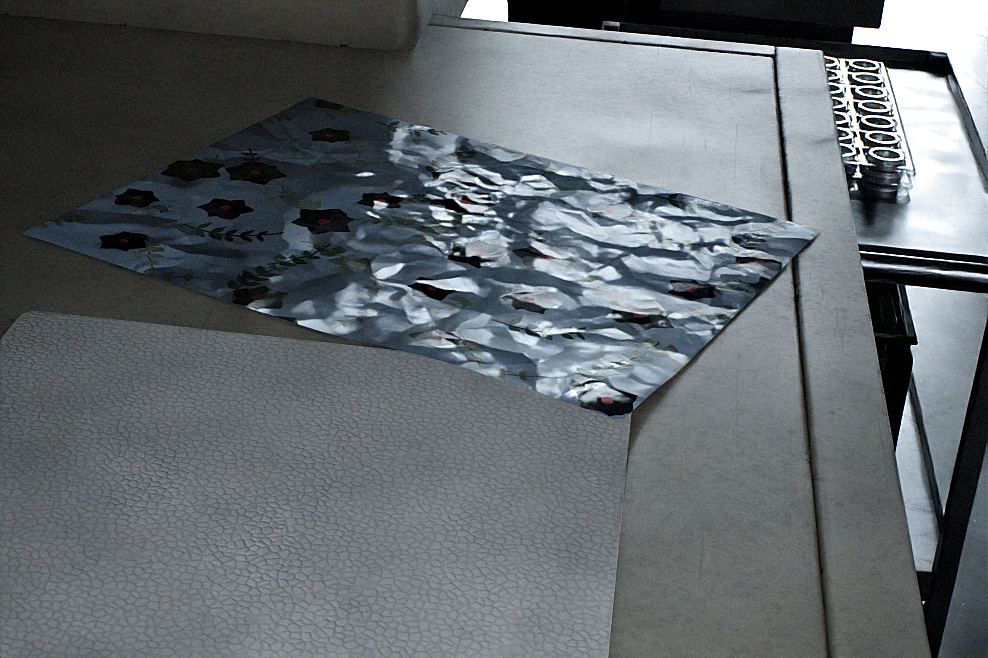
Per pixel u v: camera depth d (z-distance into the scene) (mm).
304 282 779
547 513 615
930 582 1954
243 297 761
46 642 533
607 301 780
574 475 639
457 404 682
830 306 792
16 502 601
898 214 1894
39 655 527
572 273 805
